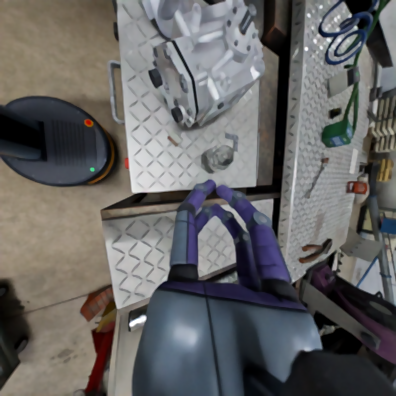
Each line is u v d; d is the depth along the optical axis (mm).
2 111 443
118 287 259
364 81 637
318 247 554
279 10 374
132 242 261
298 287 578
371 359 404
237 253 130
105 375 1172
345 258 5108
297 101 388
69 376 1024
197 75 183
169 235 297
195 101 209
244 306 53
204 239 347
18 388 863
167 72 190
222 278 519
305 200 478
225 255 394
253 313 51
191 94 196
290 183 433
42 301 886
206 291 60
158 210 281
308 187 476
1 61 651
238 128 393
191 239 84
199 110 228
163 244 293
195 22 175
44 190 822
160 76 208
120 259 253
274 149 536
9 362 706
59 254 903
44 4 689
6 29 637
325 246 620
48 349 934
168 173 312
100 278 1052
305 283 557
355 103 589
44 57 731
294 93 394
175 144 294
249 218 116
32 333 876
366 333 374
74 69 805
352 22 319
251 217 115
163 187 311
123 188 1046
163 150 299
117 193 1031
